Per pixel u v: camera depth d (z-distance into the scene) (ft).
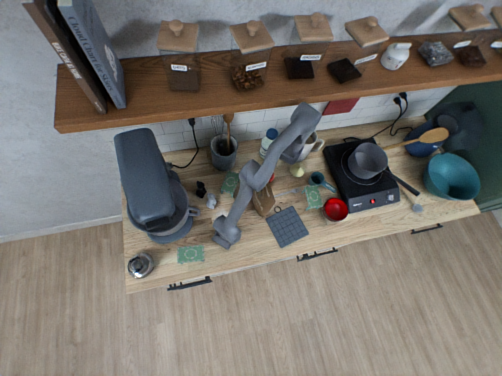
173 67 1.913
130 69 2.213
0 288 5.520
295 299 5.973
